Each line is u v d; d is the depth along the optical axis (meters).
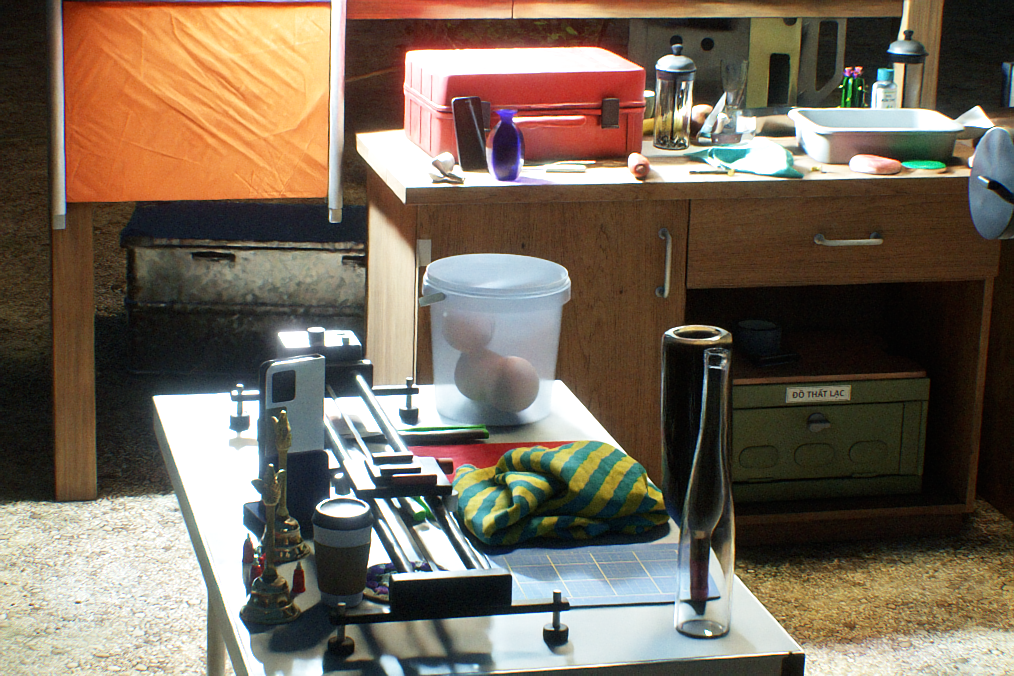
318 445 2.967
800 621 4.574
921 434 5.003
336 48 4.881
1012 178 2.709
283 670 2.454
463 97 4.637
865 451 4.983
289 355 3.237
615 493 2.860
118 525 4.957
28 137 5.296
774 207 4.703
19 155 8.473
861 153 4.807
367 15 4.978
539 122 4.682
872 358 5.053
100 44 4.780
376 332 4.992
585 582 2.705
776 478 4.956
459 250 4.578
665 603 2.659
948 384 5.061
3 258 7.060
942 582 4.792
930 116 4.991
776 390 4.901
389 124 9.240
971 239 4.819
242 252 5.900
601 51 4.958
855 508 4.950
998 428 5.185
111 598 4.578
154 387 5.884
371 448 3.144
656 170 4.700
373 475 2.748
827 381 4.926
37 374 5.957
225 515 2.885
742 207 4.688
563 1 5.066
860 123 4.995
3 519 4.970
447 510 2.721
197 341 5.956
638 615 2.624
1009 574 4.846
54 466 5.105
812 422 4.919
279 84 4.885
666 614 2.629
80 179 4.846
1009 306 5.113
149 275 5.909
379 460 2.795
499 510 2.850
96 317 6.476
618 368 4.717
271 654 2.492
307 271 5.917
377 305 4.971
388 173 4.644
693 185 4.619
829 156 4.802
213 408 3.288
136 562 4.761
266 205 6.242
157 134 4.856
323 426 2.964
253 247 5.884
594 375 4.709
